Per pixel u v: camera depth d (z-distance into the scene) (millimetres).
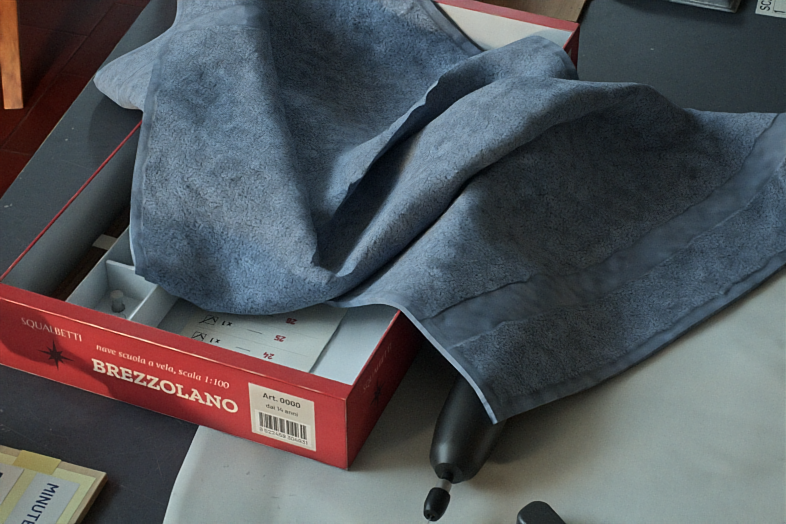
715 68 1306
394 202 1092
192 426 1025
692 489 990
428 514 957
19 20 2553
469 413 982
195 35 1212
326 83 1256
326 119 1208
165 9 1361
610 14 1360
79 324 1011
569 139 1163
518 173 1118
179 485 984
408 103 1250
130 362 1013
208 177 1110
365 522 968
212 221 1099
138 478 994
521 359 1018
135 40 1329
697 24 1351
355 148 1158
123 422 1027
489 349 1011
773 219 1156
